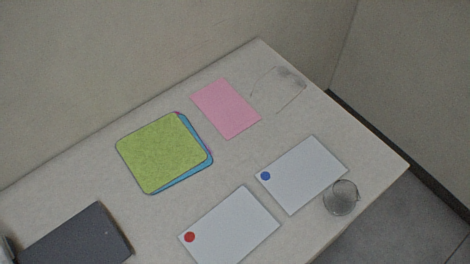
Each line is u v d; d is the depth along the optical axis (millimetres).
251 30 1275
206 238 927
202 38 1131
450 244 1823
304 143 1079
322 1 1460
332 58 1945
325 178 1020
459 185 1791
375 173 1036
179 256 909
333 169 1035
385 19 1606
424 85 1636
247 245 919
